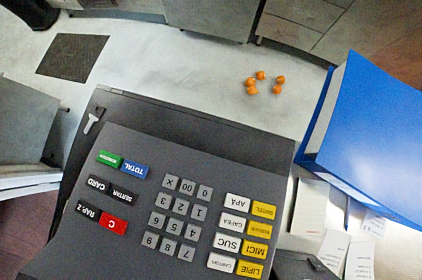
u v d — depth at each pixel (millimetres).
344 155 222
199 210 144
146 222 141
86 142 205
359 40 756
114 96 216
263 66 1196
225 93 1158
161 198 146
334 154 223
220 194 155
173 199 151
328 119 260
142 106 213
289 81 1174
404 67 780
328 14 702
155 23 1283
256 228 141
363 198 235
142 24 1285
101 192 144
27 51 1284
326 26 780
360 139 224
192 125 208
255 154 201
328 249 264
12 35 1325
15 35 1324
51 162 1066
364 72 244
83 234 131
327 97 300
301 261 225
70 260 115
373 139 223
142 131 207
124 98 215
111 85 1182
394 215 215
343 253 261
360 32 708
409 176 208
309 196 277
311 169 269
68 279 104
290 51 1223
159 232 139
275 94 1156
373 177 212
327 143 226
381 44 714
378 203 209
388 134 223
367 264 255
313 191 279
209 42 1237
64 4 1125
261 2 1275
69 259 115
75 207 136
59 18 1352
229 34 1061
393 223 269
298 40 979
